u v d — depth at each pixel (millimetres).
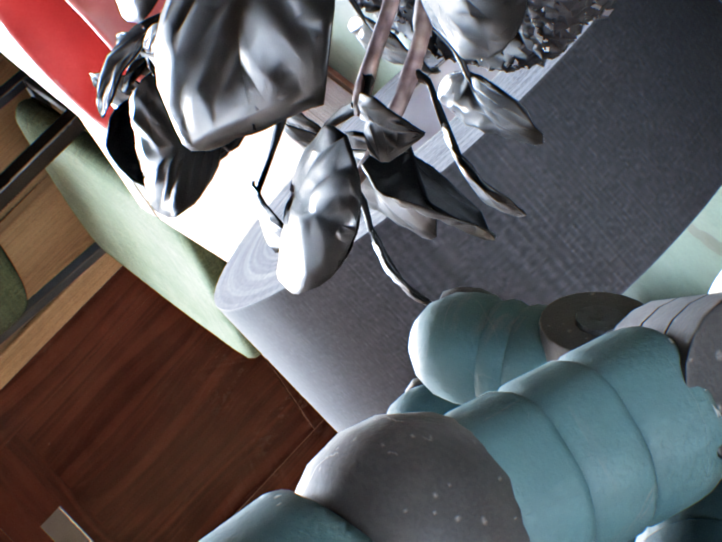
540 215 407
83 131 2775
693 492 136
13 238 3266
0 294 3091
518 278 411
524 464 129
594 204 409
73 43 675
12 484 3509
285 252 305
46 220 3303
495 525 126
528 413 131
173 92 304
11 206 3233
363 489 125
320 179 298
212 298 2801
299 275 299
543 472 129
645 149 412
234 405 3875
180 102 302
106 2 579
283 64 286
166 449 3785
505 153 403
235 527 126
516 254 409
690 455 133
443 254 410
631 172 410
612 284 412
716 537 144
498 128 374
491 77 510
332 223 294
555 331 174
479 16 283
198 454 3860
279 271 306
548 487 129
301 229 300
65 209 3323
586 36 409
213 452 3890
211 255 2712
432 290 414
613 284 412
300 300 429
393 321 421
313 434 4078
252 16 292
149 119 326
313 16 281
